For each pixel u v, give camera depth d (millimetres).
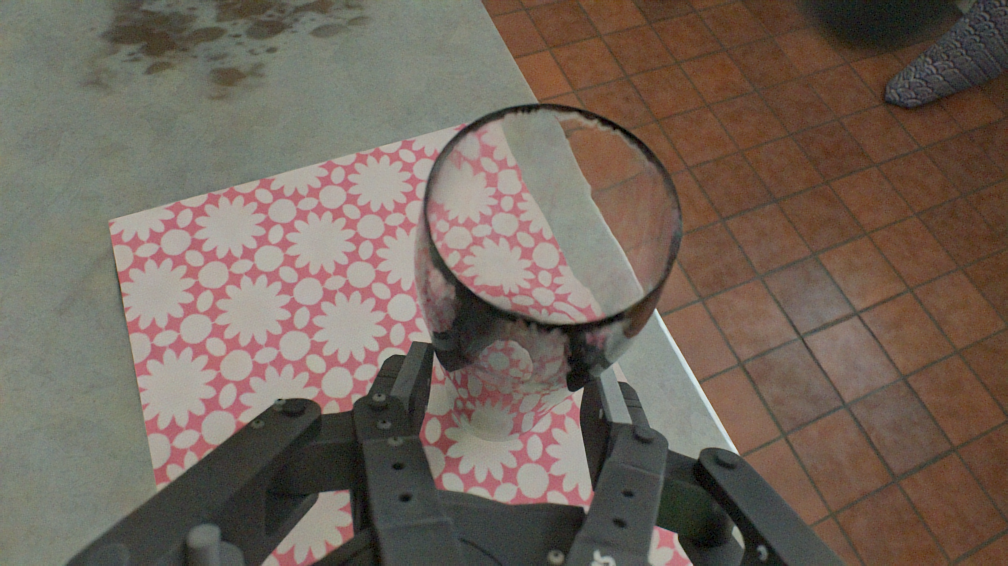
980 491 1142
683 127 1479
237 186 280
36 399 233
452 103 318
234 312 252
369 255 270
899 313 1299
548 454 238
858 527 1090
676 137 1463
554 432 242
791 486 1112
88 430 230
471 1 354
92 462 225
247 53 320
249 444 118
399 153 297
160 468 223
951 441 1181
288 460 122
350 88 316
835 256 1350
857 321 1281
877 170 1475
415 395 147
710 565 129
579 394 250
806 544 111
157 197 277
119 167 282
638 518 104
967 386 1237
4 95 294
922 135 1542
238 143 294
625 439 138
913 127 1551
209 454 114
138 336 244
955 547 1091
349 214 279
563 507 115
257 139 296
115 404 235
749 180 1424
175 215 270
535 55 1541
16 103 292
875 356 1248
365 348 251
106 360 242
